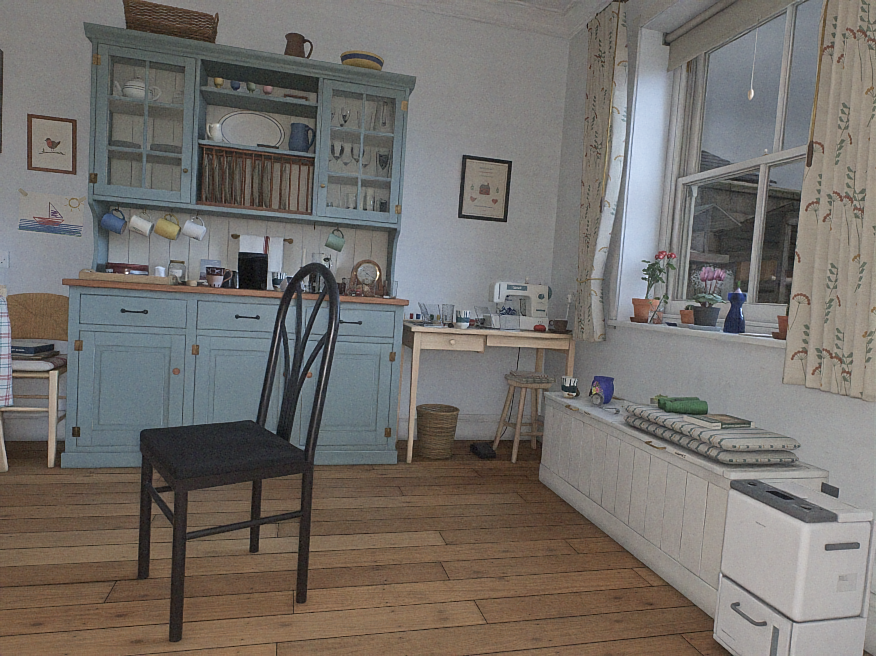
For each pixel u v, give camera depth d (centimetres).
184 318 277.9
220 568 186.2
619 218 299.4
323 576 185.4
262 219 322.0
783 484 159.0
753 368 211.0
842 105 166.8
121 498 237.8
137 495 242.1
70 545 194.8
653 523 206.0
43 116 296.4
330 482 273.8
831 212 168.9
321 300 176.9
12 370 263.1
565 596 183.0
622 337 294.3
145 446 169.2
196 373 281.2
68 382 267.4
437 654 149.5
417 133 348.8
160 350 276.9
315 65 299.6
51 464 268.2
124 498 238.0
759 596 147.5
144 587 171.9
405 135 316.8
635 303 287.4
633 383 283.1
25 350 268.3
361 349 300.7
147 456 167.5
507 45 358.8
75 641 145.0
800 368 181.6
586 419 254.2
